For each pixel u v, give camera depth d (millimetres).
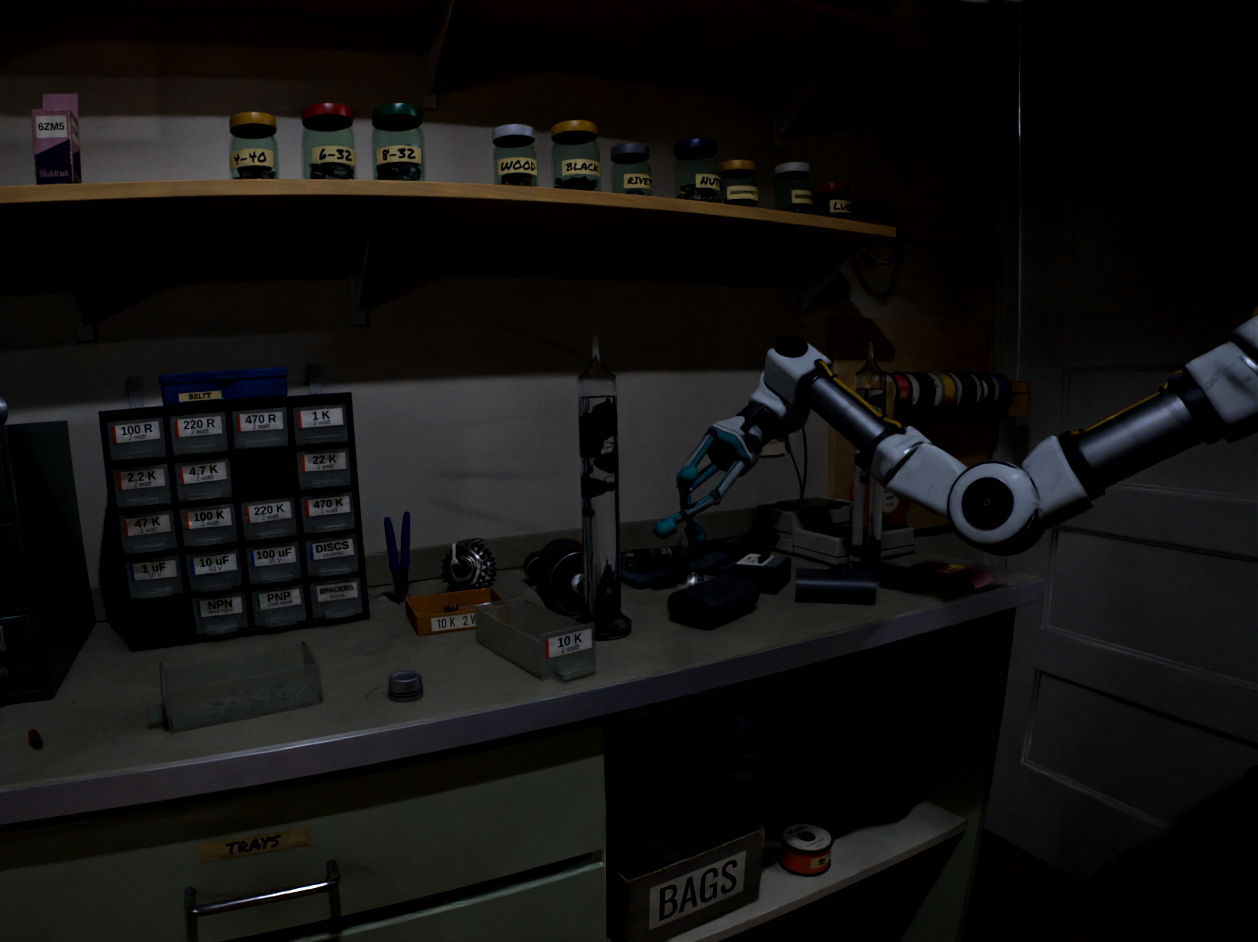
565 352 1167
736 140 1218
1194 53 1163
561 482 1202
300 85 950
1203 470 1236
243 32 908
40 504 736
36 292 873
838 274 1347
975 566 1040
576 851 748
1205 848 1267
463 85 1033
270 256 979
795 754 1368
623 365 1208
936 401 1355
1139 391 1333
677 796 1083
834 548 1076
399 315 1061
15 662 672
